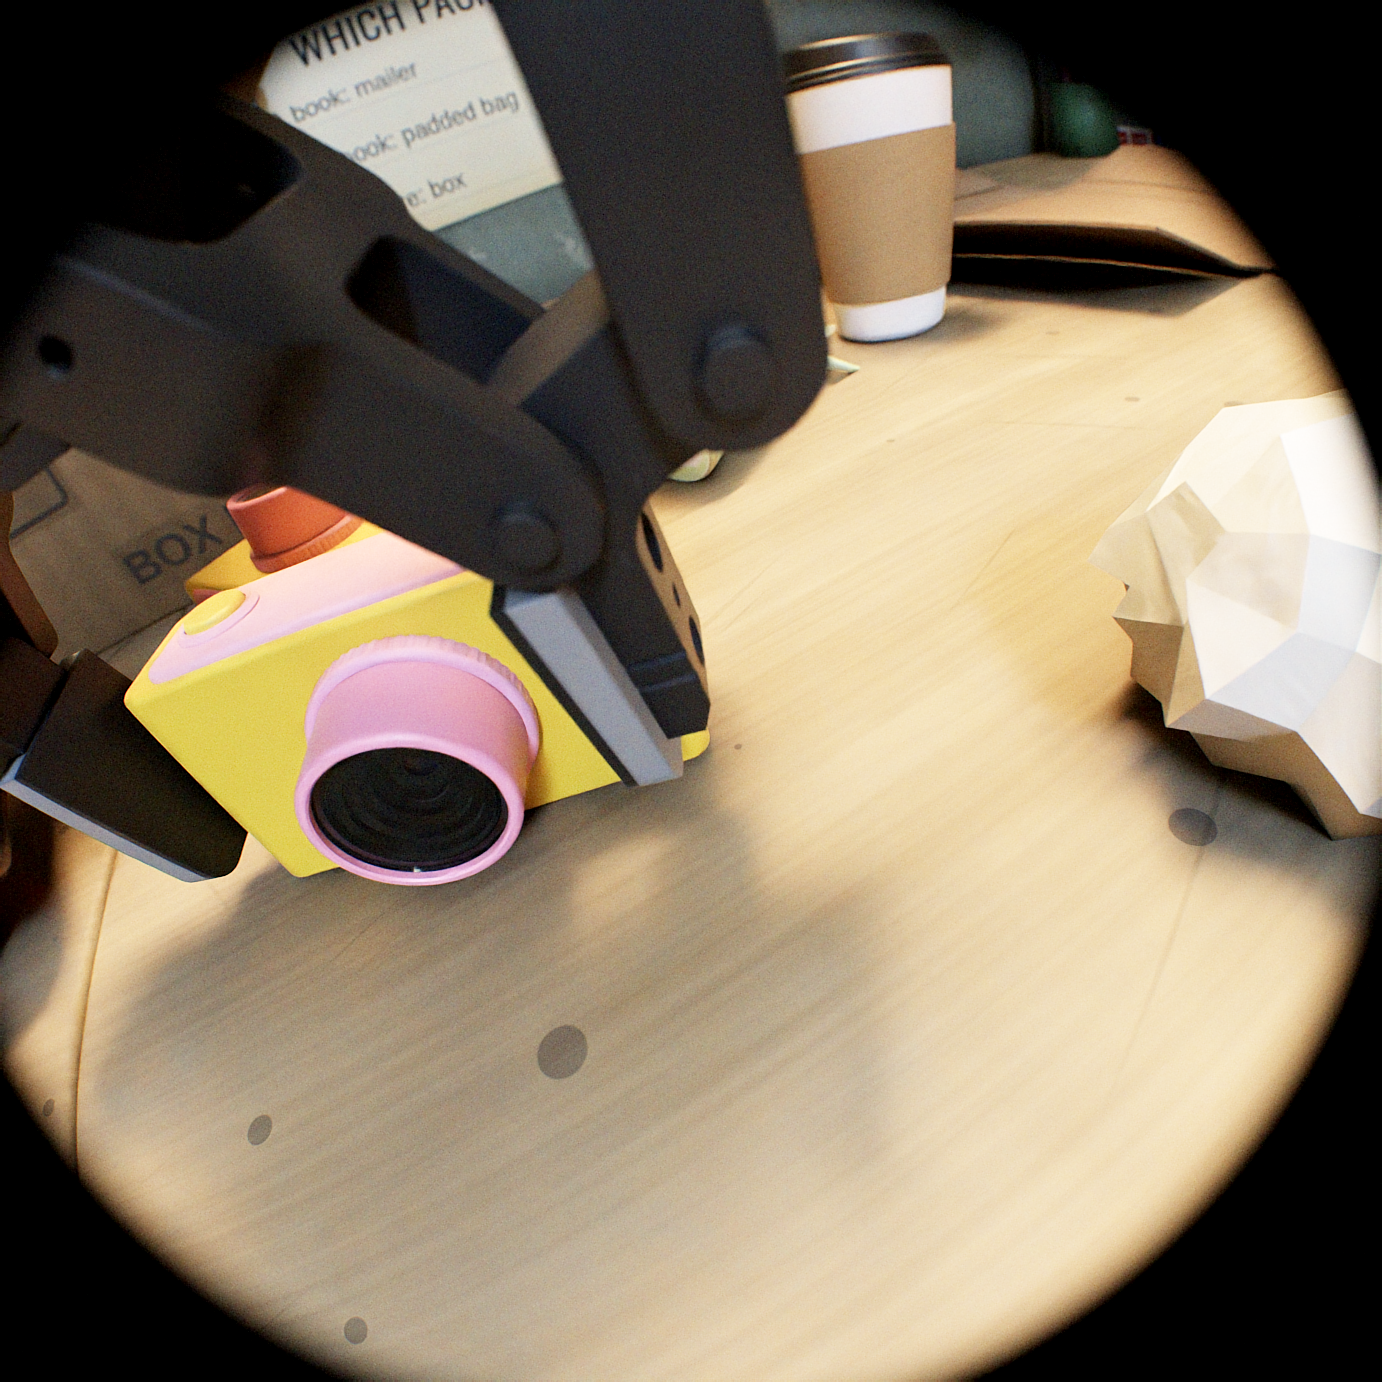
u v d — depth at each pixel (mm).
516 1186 69
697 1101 71
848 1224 59
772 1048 74
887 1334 50
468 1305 60
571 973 88
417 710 77
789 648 127
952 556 135
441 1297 61
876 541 146
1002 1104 63
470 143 534
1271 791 77
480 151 541
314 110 468
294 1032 91
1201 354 179
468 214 564
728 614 141
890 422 193
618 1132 71
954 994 72
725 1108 70
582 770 106
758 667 125
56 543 213
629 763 78
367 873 87
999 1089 64
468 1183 70
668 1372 52
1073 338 211
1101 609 111
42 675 81
